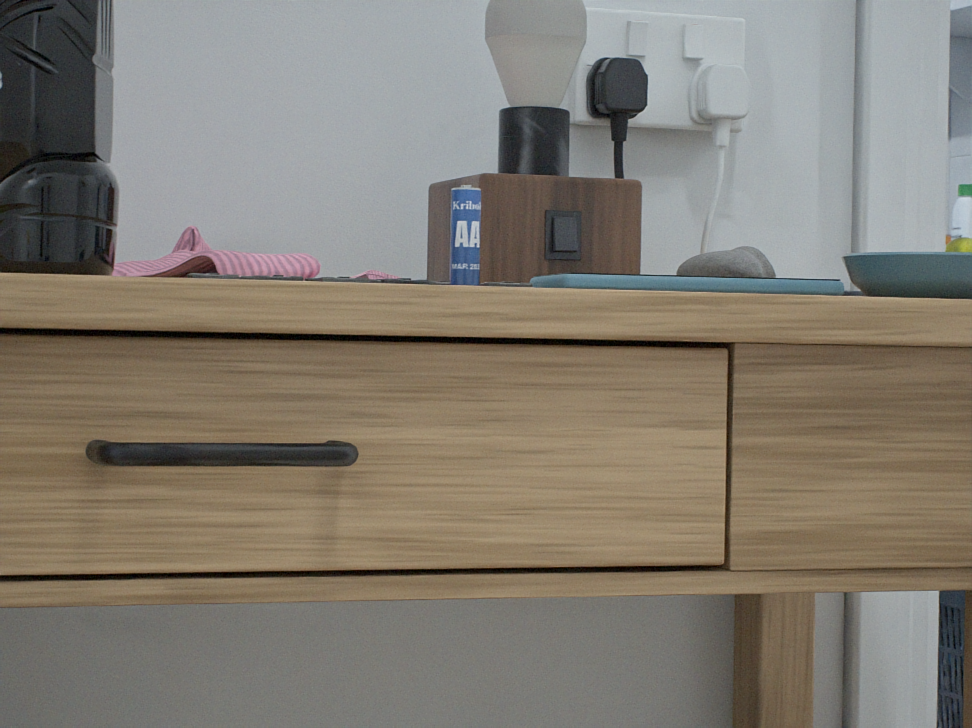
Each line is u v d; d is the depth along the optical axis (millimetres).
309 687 1448
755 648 1493
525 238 1331
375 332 1089
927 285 1235
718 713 1539
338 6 1449
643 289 1195
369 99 1456
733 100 1485
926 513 1209
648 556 1157
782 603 1493
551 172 1368
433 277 1401
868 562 1198
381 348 1111
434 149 1470
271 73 1436
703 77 1487
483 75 1480
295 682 1445
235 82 1428
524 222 1331
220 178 1426
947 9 1577
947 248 3936
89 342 1066
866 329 1172
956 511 1214
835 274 1563
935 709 1580
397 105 1462
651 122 1493
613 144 1510
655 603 1523
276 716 1441
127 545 1073
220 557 1087
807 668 1499
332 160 1449
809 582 1190
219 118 1425
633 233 1353
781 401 1181
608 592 1154
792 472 1184
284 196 1439
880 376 1199
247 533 1091
